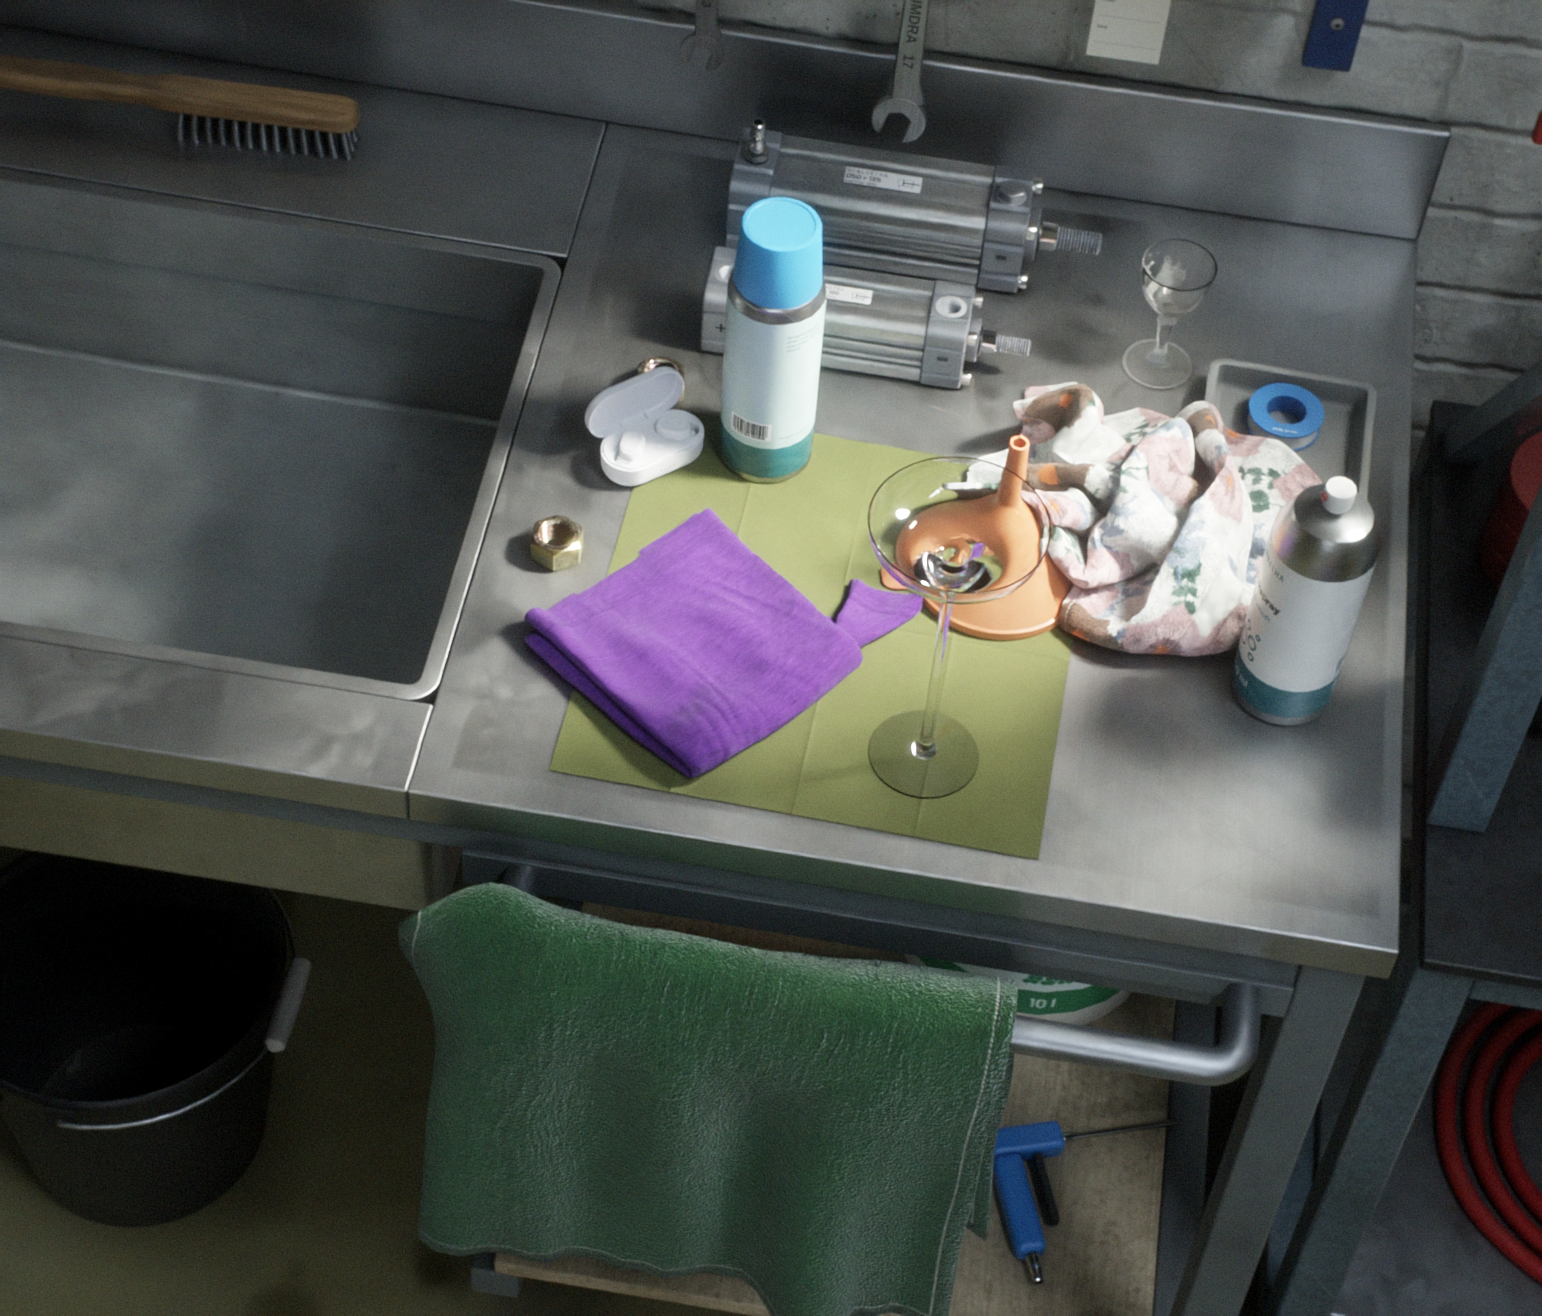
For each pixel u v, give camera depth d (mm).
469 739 1791
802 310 1829
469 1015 1796
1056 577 1870
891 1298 1991
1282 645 1779
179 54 2182
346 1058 2659
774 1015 1759
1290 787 1808
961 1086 1773
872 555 1908
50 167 2095
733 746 1781
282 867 1975
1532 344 2217
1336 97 2069
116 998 2630
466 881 1843
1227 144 2094
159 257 2120
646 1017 1772
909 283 1999
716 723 1781
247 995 2578
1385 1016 1985
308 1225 2551
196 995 2631
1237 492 1879
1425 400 2277
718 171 2140
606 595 1867
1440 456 2168
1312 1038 1835
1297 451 1990
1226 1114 2680
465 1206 1941
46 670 1805
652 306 2046
